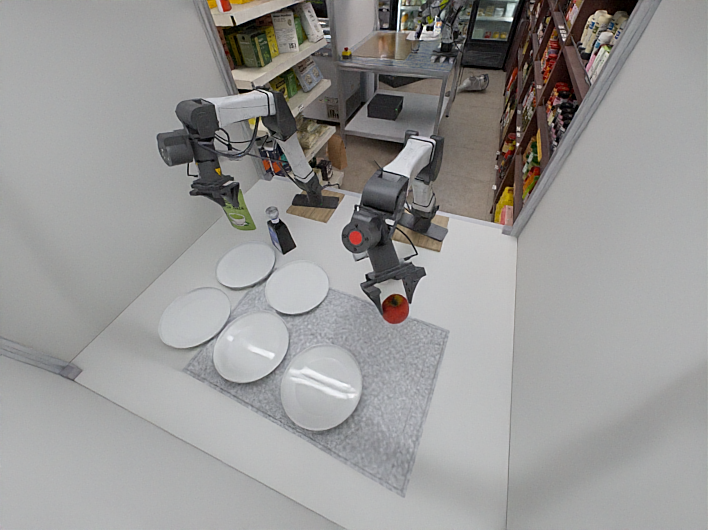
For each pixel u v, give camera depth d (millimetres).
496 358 755
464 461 613
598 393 399
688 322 297
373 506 569
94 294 789
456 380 721
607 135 584
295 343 791
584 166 650
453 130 3417
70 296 736
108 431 430
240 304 878
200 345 798
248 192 1255
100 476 267
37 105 590
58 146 638
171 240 971
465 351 769
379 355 764
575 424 429
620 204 473
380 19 5150
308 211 1142
